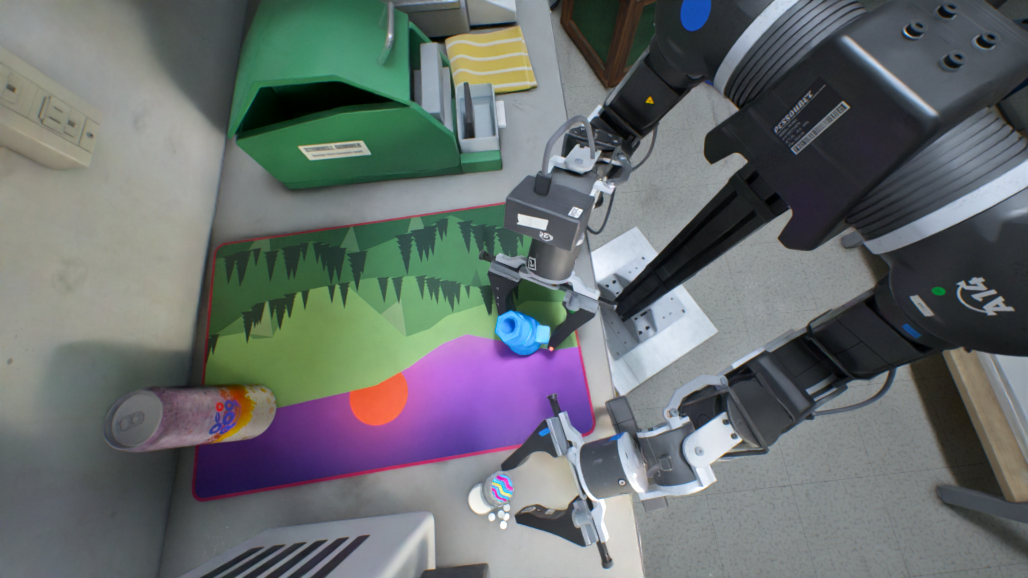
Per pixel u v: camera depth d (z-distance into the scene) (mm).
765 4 278
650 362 922
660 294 679
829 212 293
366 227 565
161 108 509
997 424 1105
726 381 374
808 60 251
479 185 589
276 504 459
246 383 499
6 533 320
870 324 320
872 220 274
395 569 307
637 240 1018
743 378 392
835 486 1257
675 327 947
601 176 416
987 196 226
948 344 285
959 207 233
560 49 1834
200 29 593
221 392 414
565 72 1791
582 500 382
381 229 563
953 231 241
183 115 544
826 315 370
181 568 441
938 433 1303
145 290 462
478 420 482
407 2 600
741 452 361
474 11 650
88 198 409
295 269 546
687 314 956
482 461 471
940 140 236
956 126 234
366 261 548
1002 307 236
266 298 533
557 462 470
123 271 438
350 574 288
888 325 309
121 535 408
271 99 551
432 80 494
